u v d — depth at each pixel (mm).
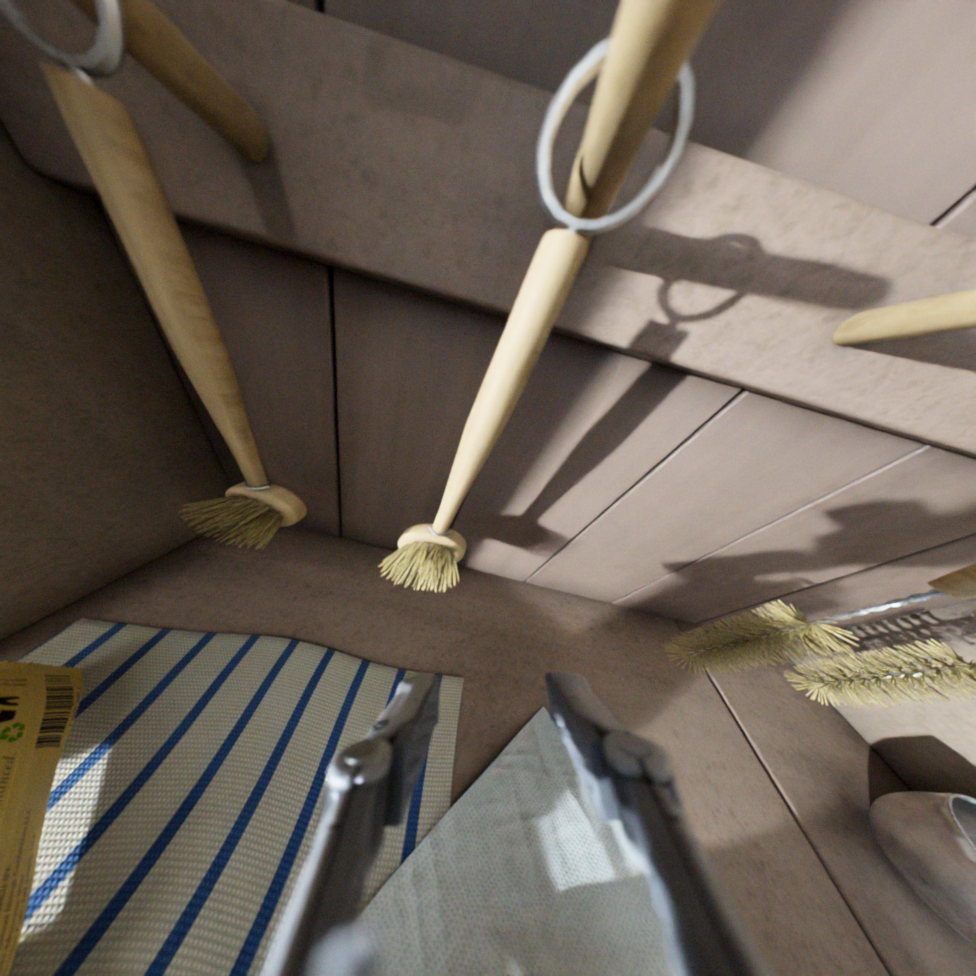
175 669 152
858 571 201
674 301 95
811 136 77
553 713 77
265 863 107
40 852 98
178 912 95
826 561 197
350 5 73
